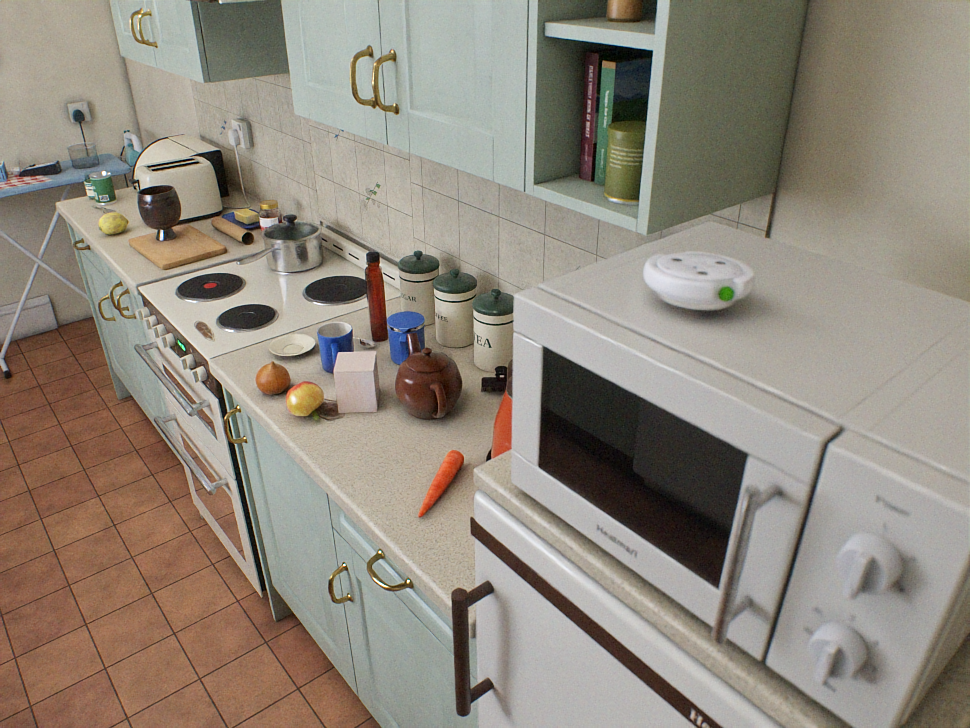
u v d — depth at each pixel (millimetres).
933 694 637
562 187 1108
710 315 704
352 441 1464
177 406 2213
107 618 2207
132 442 2986
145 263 2262
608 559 785
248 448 1844
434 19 1175
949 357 633
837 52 1010
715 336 667
